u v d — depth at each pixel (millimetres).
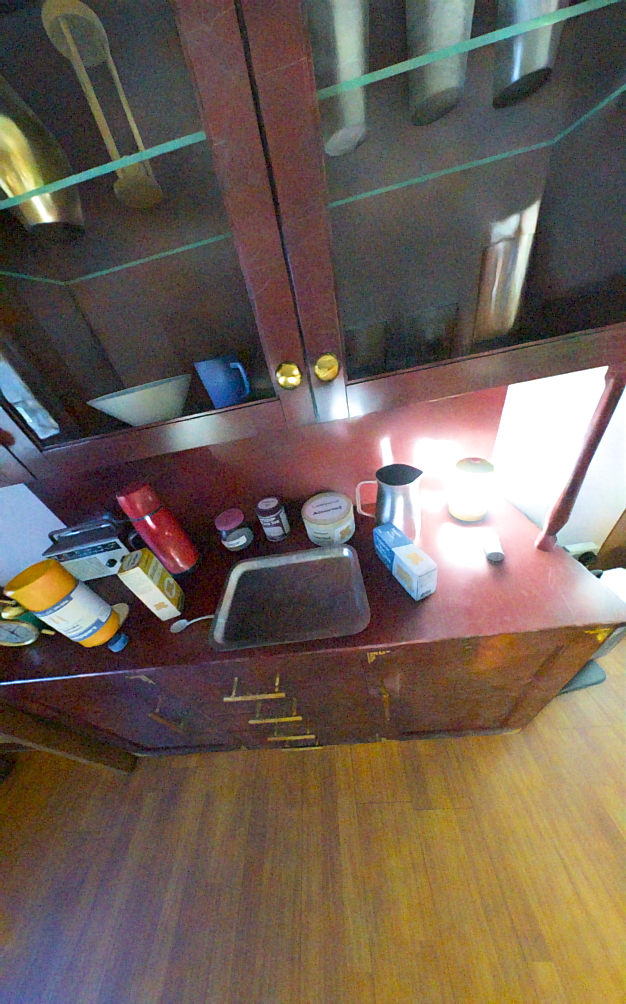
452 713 723
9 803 1014
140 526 609
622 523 914
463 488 639
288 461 738
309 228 249
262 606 586
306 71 198
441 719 754
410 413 661
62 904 789
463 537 637
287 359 314
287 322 292
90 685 588
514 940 617
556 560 538
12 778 1079
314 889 727
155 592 557
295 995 615
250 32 188
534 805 770
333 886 725
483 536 598
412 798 827
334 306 284
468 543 619
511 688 619
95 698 638
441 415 664
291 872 757
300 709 691
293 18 185
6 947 745
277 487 789
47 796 1009
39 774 1073
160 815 906
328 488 793
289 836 813
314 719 742
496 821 760
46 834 922
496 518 667
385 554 585
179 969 669
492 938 624
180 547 682
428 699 658
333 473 762
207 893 756
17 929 767
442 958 617
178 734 825
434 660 537
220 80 200
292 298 281
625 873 658
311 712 706
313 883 735
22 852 897
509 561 558
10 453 383
